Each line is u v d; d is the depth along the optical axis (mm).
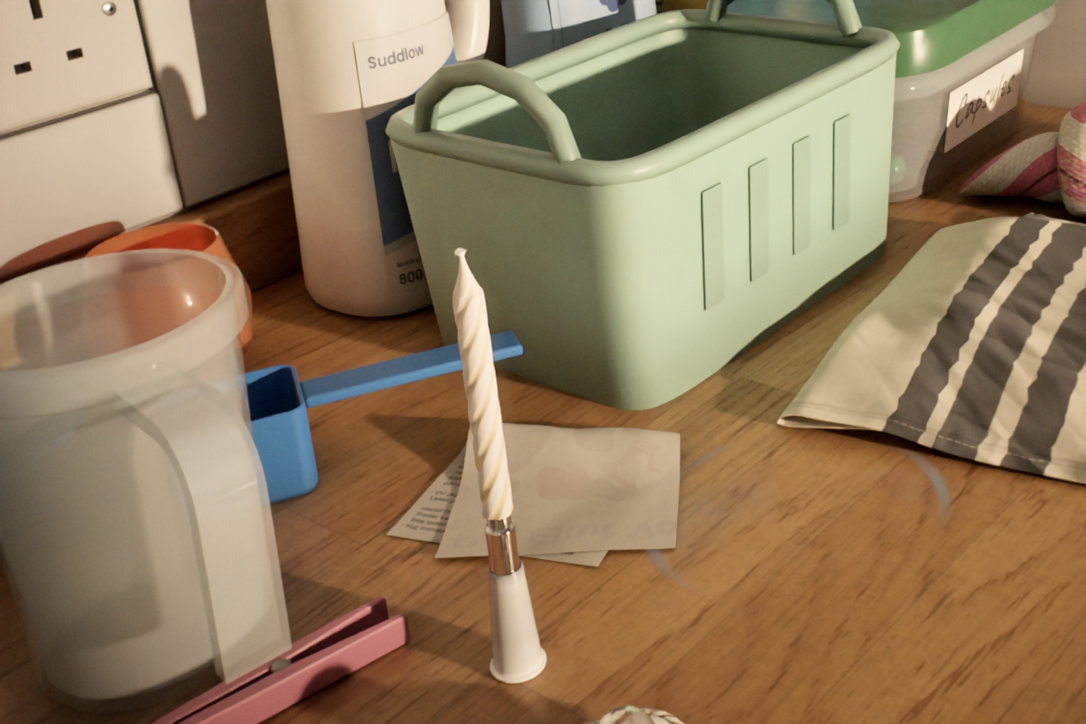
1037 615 425
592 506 495
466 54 695
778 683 408
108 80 639
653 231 530
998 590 437
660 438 520
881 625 427
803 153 594
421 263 651
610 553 471
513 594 412
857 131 626
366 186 634
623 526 482
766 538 471
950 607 432
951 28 693
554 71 667
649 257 533
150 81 654
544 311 565
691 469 514
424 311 660
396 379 534
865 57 619
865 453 513
